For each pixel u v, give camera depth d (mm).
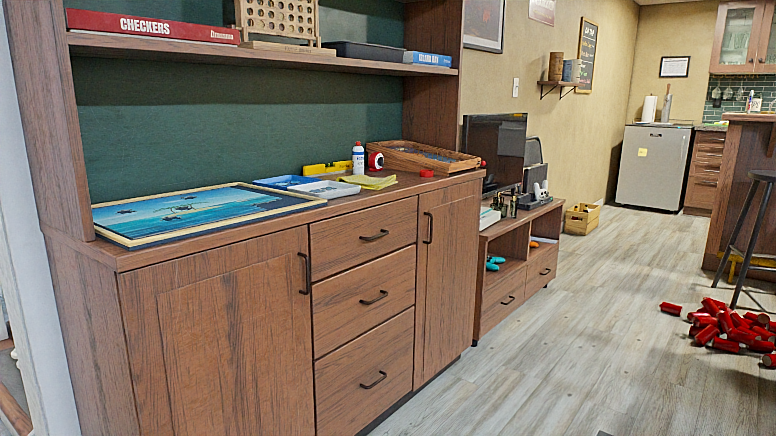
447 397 1847
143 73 1181
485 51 2574
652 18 5094
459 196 1761
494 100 2754
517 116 2684
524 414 1750
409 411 1762
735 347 2159
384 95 1939
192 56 1070
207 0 1280
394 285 1521
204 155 1353
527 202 2622
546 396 1857
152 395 919
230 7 1337
